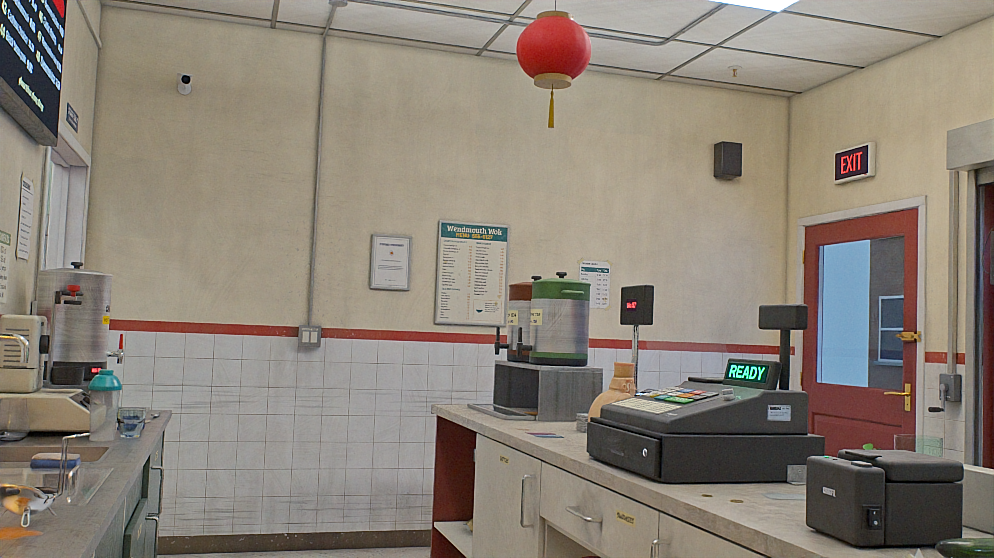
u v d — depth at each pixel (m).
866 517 1.367
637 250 5.722
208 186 4.967
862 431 5.245
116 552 2.044
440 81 5.388
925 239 4.837
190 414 4.887
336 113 5.195
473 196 5.416
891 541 1.377
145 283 4.849
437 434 3.790
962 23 4.611
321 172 5.154
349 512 5.115
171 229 4.900
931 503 1.396
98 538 1.527
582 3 4.544
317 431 5.082
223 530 4.910
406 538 5.204
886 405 5.063
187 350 4.897
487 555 2.929
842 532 1.398
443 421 3.800
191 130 4.954
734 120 5.975
